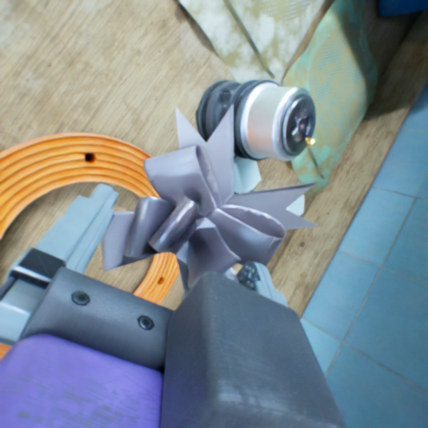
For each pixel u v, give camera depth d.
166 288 0.393
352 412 0.461
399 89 0.644
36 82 0.243
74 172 0.268
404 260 0.516
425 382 0.434
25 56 0.233
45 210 0.279
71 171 0.266
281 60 0.404
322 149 0.549
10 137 0.243
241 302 0.071
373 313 0.506
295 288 0.574
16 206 0.245
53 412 0.050
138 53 0.292
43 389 0.052
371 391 0.460
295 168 0.548
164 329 0.081
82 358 0.061
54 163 0.253
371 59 0.605
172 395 0.059
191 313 0.070
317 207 0.625
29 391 0.051
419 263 0.501
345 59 0.518
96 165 0.278
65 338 0.065
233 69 0.377
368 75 0.575
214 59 0.355
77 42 0.254
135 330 0.075
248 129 0.318
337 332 0.523
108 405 0.056
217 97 0.346
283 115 0.291
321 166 0.577
